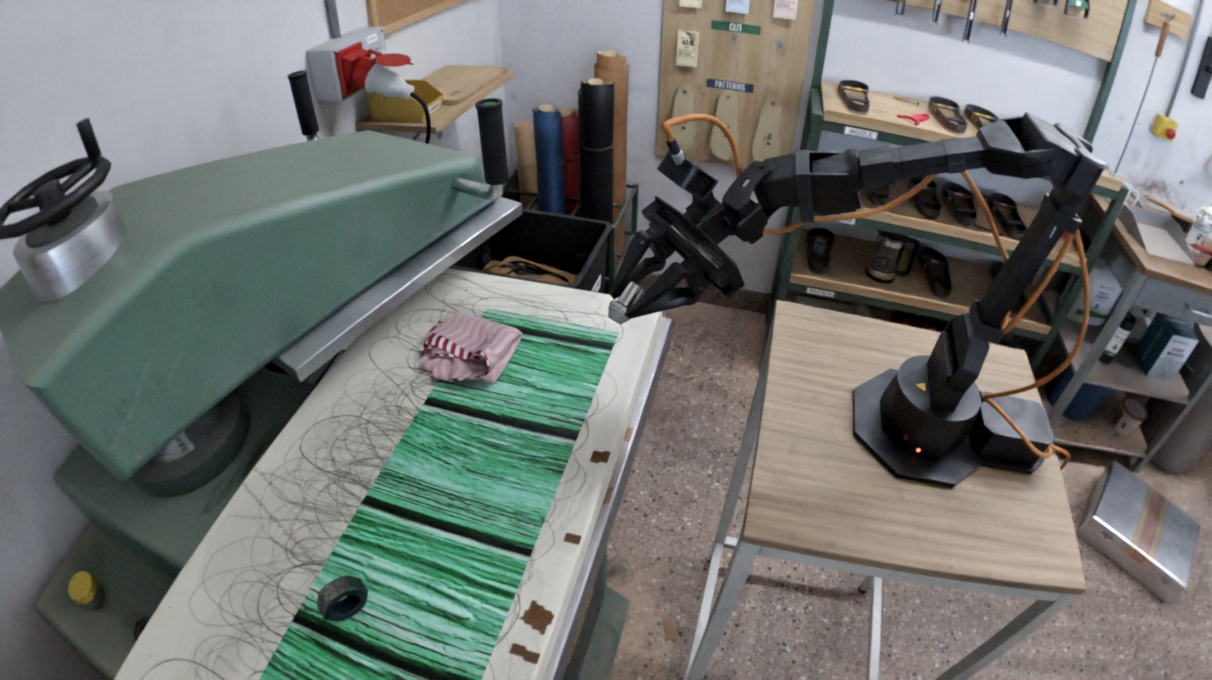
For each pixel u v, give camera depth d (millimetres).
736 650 1390
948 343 704
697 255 606
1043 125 497
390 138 945
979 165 520
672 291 629
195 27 806
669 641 1412
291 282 657
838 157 595
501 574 558
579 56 1939
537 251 2017
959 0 1439
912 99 1689
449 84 1482
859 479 714
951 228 1598
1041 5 1354
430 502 618
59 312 450
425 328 840
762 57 1768
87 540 700
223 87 913
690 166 540
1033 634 1344
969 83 1622
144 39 712
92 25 606
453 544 581
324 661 472
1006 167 493
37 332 434
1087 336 1740
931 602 1460
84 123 471
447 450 674
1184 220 1461
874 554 632
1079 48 1385
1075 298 1592
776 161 622
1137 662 1206
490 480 644
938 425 691
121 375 484
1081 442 1753
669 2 1729
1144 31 1286
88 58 621
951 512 670
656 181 2184
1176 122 1381
